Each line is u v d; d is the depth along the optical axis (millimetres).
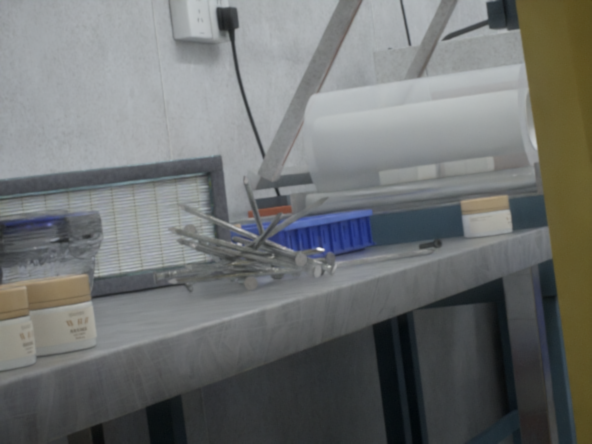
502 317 4200
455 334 4180
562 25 678
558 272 708
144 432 2590
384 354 3317
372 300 1463
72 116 2492
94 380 992
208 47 2979
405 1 4108
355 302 1423
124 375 1027
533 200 2170
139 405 1041
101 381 1000
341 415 3385
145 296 1634
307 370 3243
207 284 1721
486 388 4387
